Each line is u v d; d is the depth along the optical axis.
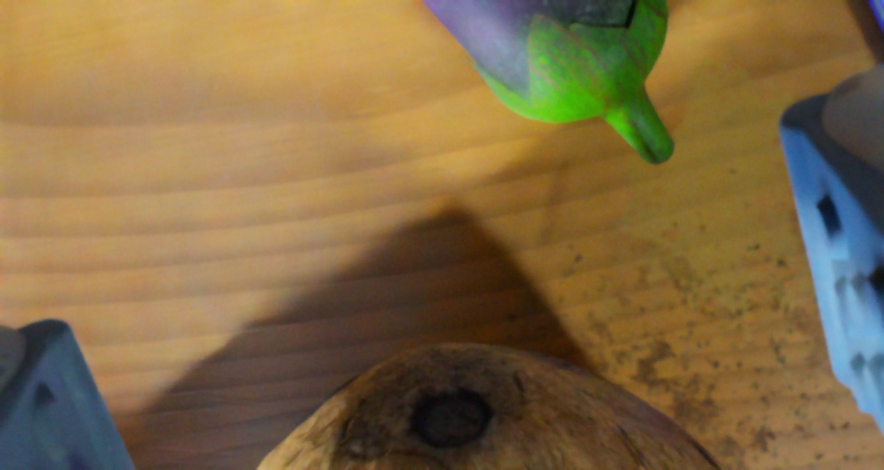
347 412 0.220
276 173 0.273
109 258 0.277
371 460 0.210
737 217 0.271
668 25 0.264
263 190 0.273
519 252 0.274
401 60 0.267
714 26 0.264
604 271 0.275
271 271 0.277
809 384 0.278
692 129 0.268
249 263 0.277
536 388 0.217
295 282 0.277
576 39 0.232
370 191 0.273
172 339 0.280
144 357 0.281
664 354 0.277
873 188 0.061
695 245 0.273
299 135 0.271
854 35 0.263
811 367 0.277
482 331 0.278
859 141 0.064
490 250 0.274
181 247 0.276
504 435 0.208
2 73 0.270
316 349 0.280
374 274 0.276
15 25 0.268
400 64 0.268
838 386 0.278
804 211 0.072
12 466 0.067
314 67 0.268
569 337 0.278
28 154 0.273
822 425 0.280
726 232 0.272
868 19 0.263
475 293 0.276
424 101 0.269
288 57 0.268
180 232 0.276
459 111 0.269
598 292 0.275
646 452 0.213
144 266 0.277
